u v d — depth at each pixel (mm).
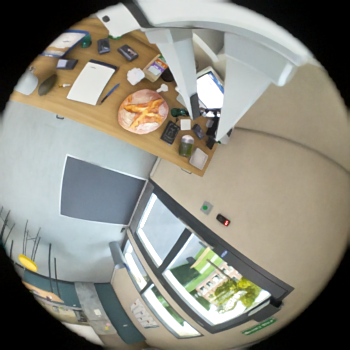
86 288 1321
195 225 957
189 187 1117
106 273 1863
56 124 680
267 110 466
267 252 485
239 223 702
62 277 1027
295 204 447
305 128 321
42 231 778
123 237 1810
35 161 609
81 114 323
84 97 290
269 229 537
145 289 1130
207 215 903
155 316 800
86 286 1381
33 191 646
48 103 187
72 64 152
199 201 996
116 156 1295
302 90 157
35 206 685
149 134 555
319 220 266
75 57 142
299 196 436
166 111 479
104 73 283
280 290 255
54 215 931
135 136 517
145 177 1657
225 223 757
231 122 58
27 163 515
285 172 544
